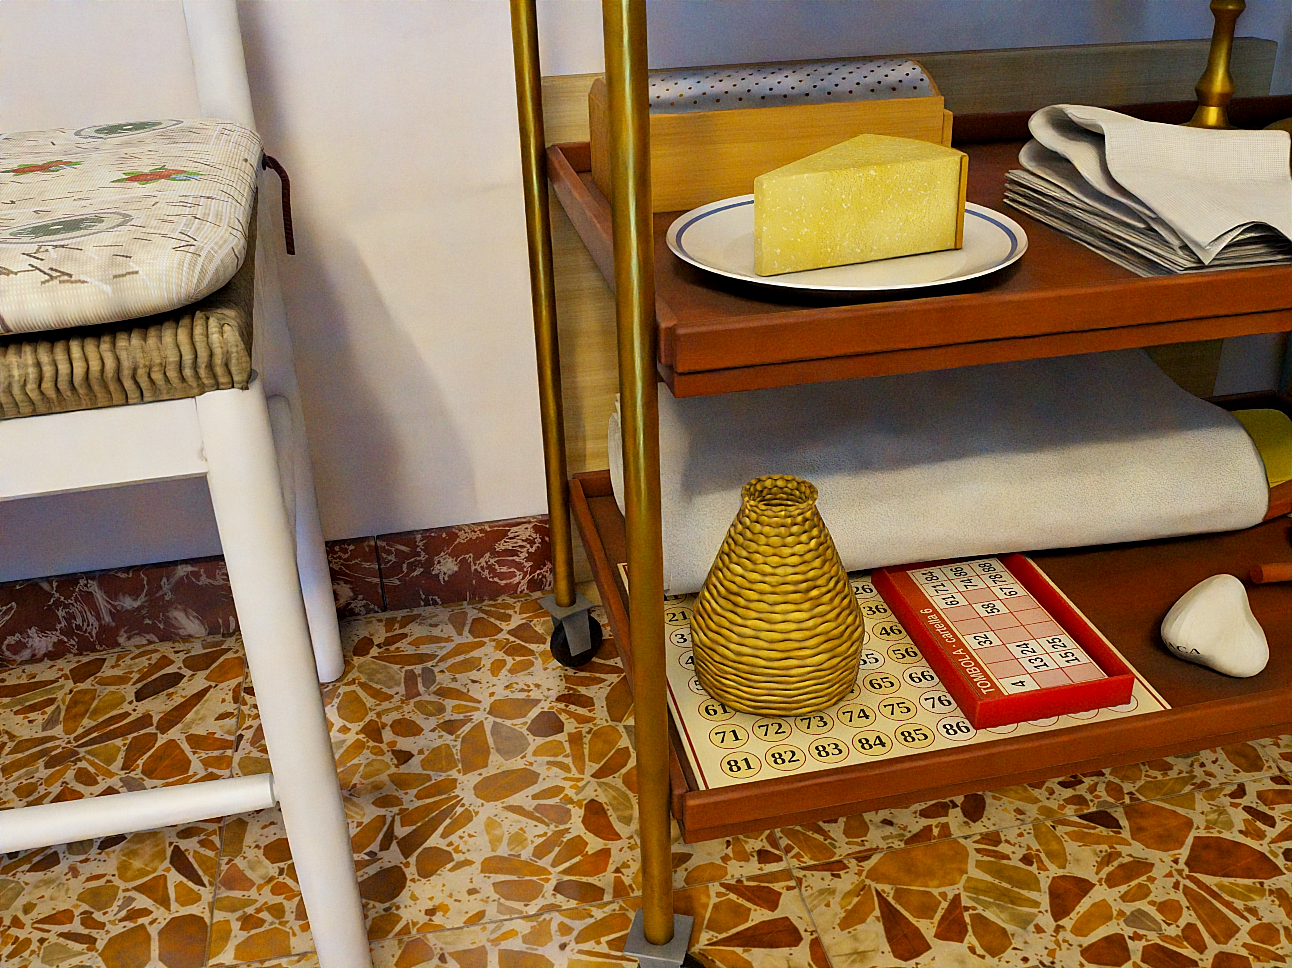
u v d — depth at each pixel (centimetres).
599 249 69.1
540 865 87.4
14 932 82.7
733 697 75.2
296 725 66.0
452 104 99.1
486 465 114.0
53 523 107.9
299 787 67.8
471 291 106.4
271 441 60.0
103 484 58.4
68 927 83.1
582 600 105.7
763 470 83.0
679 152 78.1
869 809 70.0
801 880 85.2
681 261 70.1
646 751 65.3
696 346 54.5
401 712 103.6
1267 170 68.8
